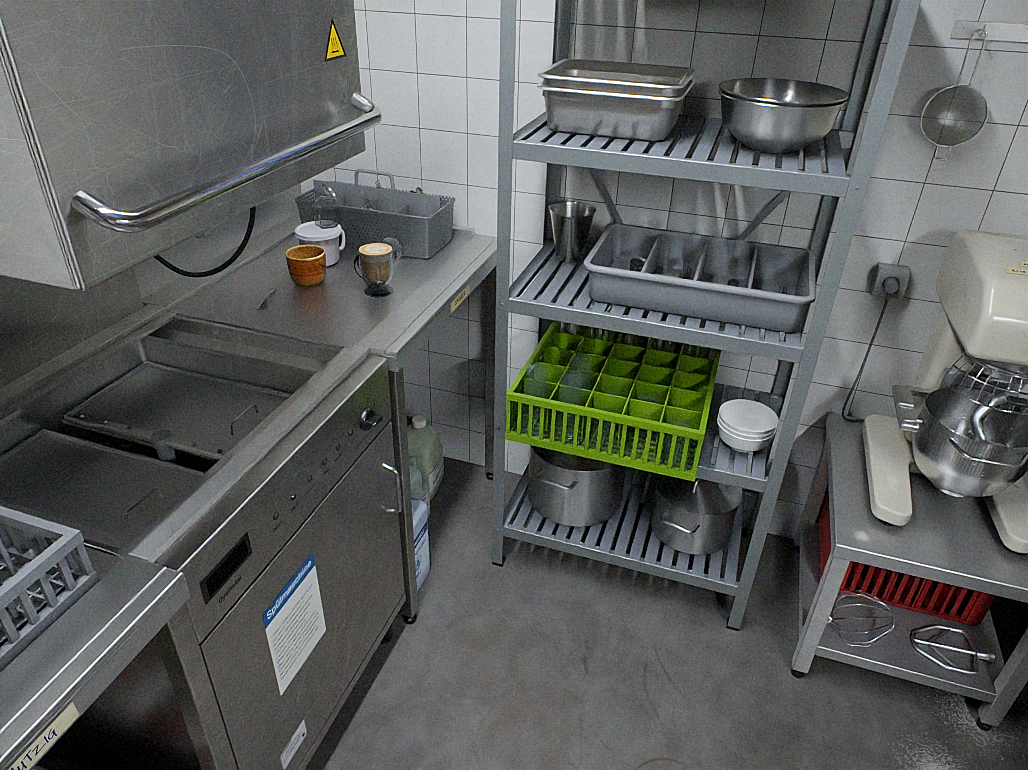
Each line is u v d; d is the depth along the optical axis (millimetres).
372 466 1647
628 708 1896
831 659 2038
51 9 732
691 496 2094
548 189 2080
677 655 2038
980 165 1727
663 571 2094
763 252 1887
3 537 1061
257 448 1303
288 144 1141
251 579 1263
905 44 1282
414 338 1685
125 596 1014
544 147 1587
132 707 1359
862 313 1990
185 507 1169
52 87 749
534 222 2170
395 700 1900
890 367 2040
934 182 1776
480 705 1894
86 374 1633
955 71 1651
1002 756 1808
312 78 1167
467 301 2386
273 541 1308
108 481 1423
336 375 1517
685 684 1960
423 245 2046
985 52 1616
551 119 1660
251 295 1855
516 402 1953
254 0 1006
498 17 1913
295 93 1133
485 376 2430
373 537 1730
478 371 2515
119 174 849
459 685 1942
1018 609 2205
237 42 991
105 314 1659
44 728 864
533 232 2187
